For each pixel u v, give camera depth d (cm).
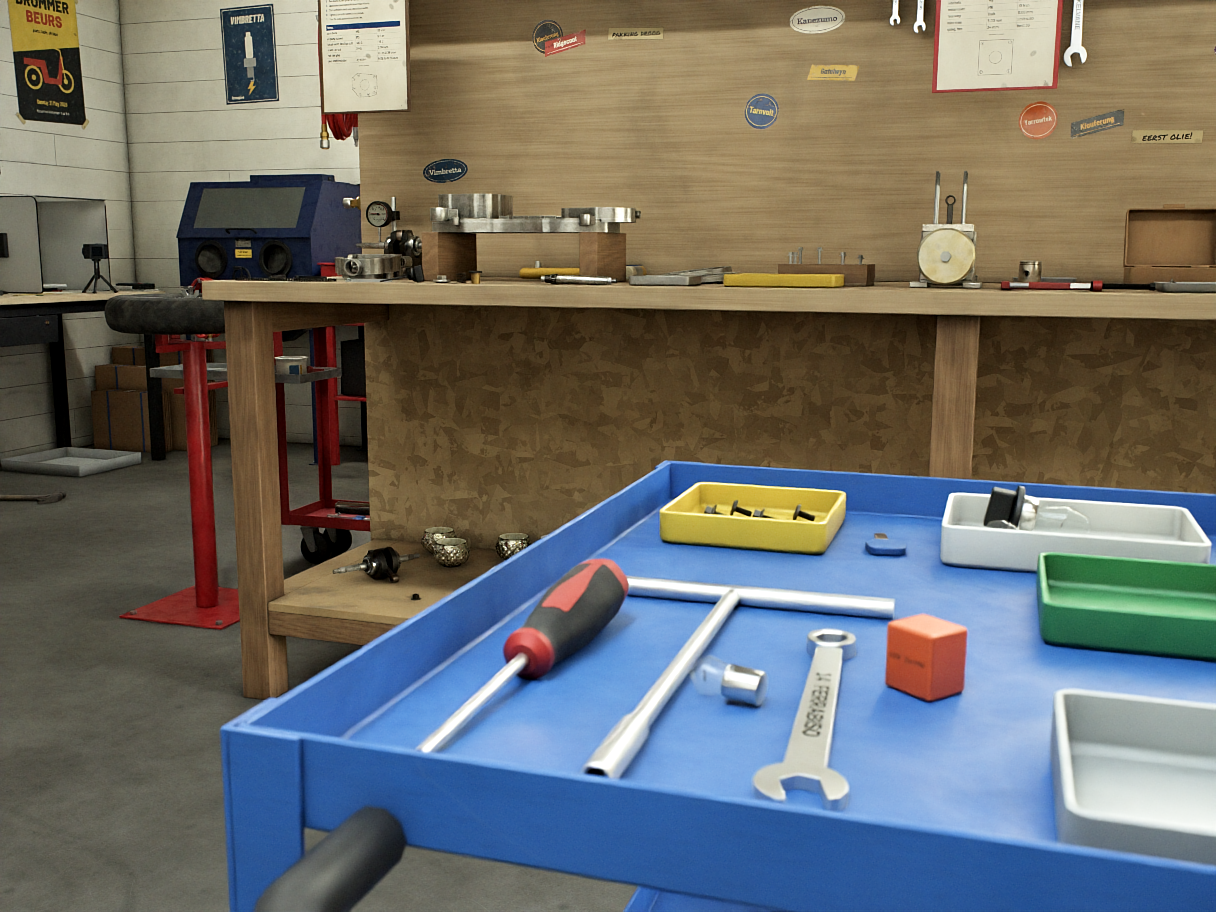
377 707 49.5
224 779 40.6
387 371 303.0
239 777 40.3
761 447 275.8
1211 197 238.8
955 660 51.3
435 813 38.5
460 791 38.1
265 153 585.0
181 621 311.4
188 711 252.1
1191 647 56.1
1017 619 62.6
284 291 236.5
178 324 292.7
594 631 57.1
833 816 34.3
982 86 227.8
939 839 33.4
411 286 227.6
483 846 38.1
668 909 93.3
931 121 252.9
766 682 50.6
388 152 293.2
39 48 550.5
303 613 252.2
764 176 265.7
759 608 64.3
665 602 65.4
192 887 182.3
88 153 583.6
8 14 532.8
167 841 196.5
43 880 184.1
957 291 196.9
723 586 64.8
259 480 249.7
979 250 254.1
